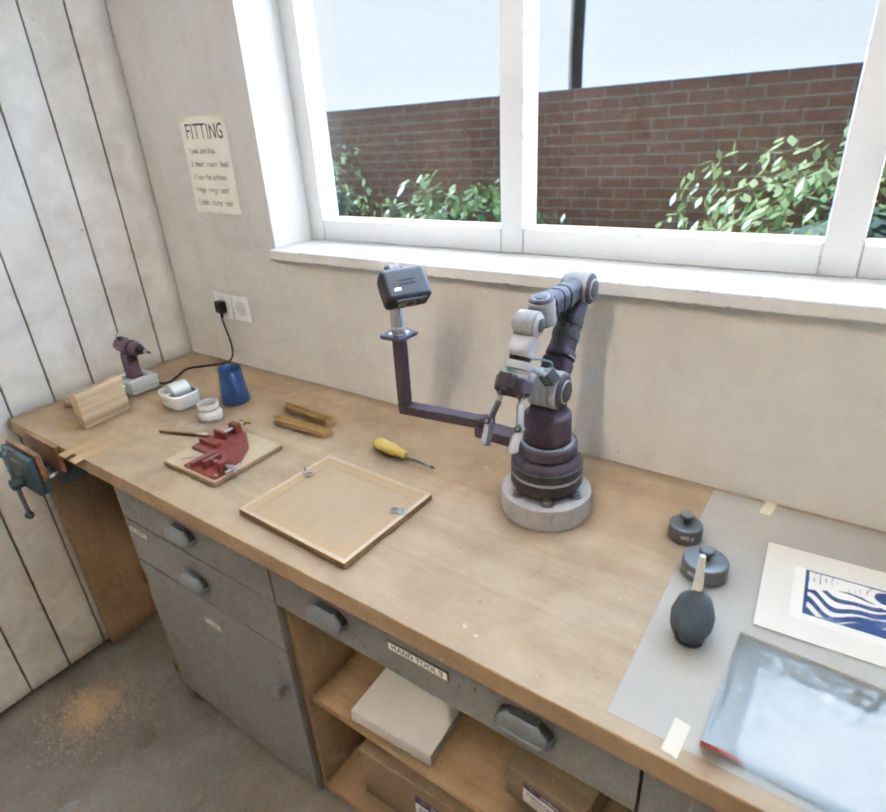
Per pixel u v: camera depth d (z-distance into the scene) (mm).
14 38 1528
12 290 1642
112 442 1520
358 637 1073
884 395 953
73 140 1687
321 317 1668
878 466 998
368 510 1158
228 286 1867
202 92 1596
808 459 1059
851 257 1022
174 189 1835
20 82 1558
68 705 1866
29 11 1542
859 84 932
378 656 1058
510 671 817
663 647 837
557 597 936
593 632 869
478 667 835
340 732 1498
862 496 1030
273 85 1553
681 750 702
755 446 1104
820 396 1008
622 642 850
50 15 1581
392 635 935
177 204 1856
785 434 1065
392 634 934
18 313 1664
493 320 1335
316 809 1534
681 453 1196
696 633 808
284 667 1319
